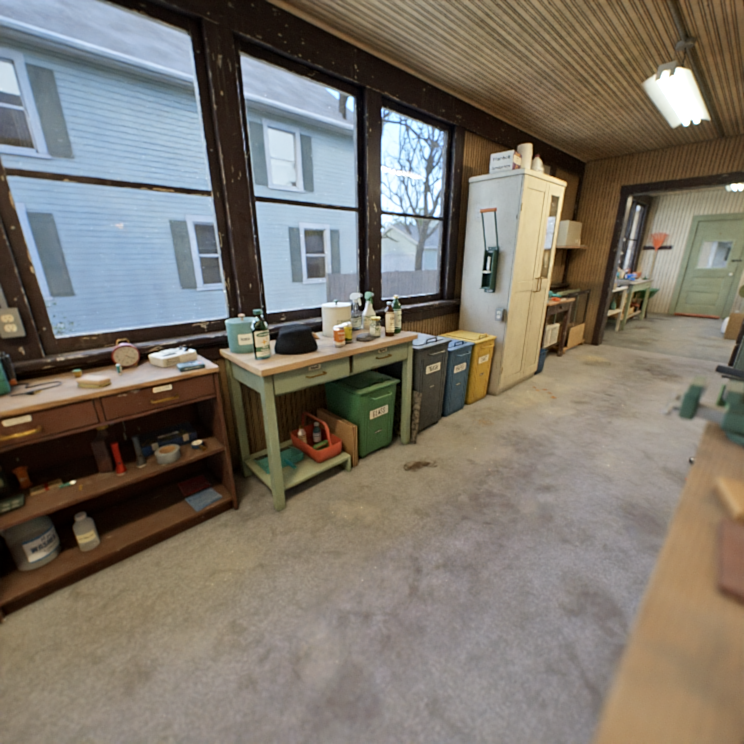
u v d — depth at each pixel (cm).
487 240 320.1
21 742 101.3
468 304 349.2
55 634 130.4
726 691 37.0
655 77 220.5
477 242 327.6
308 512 191.9
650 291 762.9
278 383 173.4
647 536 174.4
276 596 144.5
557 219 346.0
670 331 641.3
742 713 35.2
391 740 101.4
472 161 331.4
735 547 53.4
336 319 223.5
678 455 244.7
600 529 179.0
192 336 194.7
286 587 148.4
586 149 446.6
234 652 124.1
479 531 178.1
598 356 485.1
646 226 819.0
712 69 254.7
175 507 183.1
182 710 108.3
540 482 216.3
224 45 173.3
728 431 87.0
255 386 179.9
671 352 503.2
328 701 110.3
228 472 186.3
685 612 45.2
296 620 135.0
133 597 144.4
